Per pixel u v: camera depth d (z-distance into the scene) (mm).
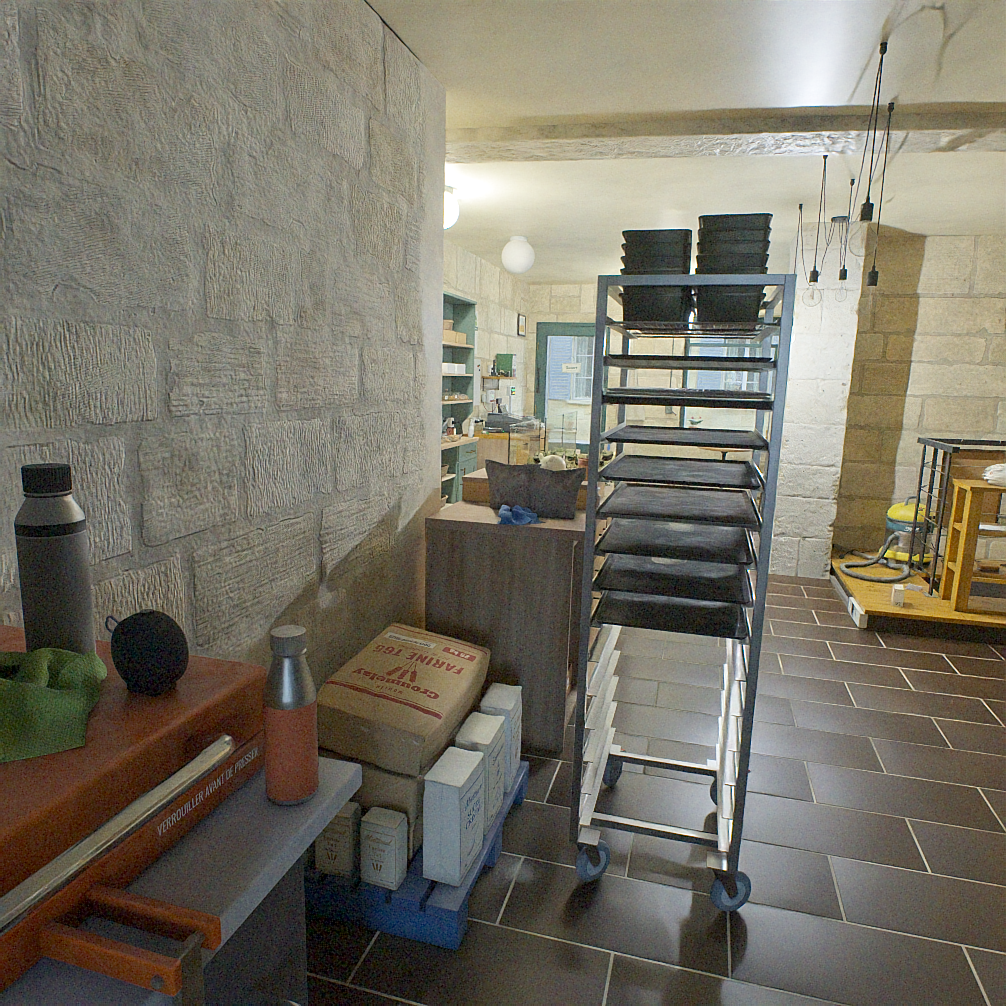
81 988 562
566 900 2063
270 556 2010
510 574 2823
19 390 1230
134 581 1519
